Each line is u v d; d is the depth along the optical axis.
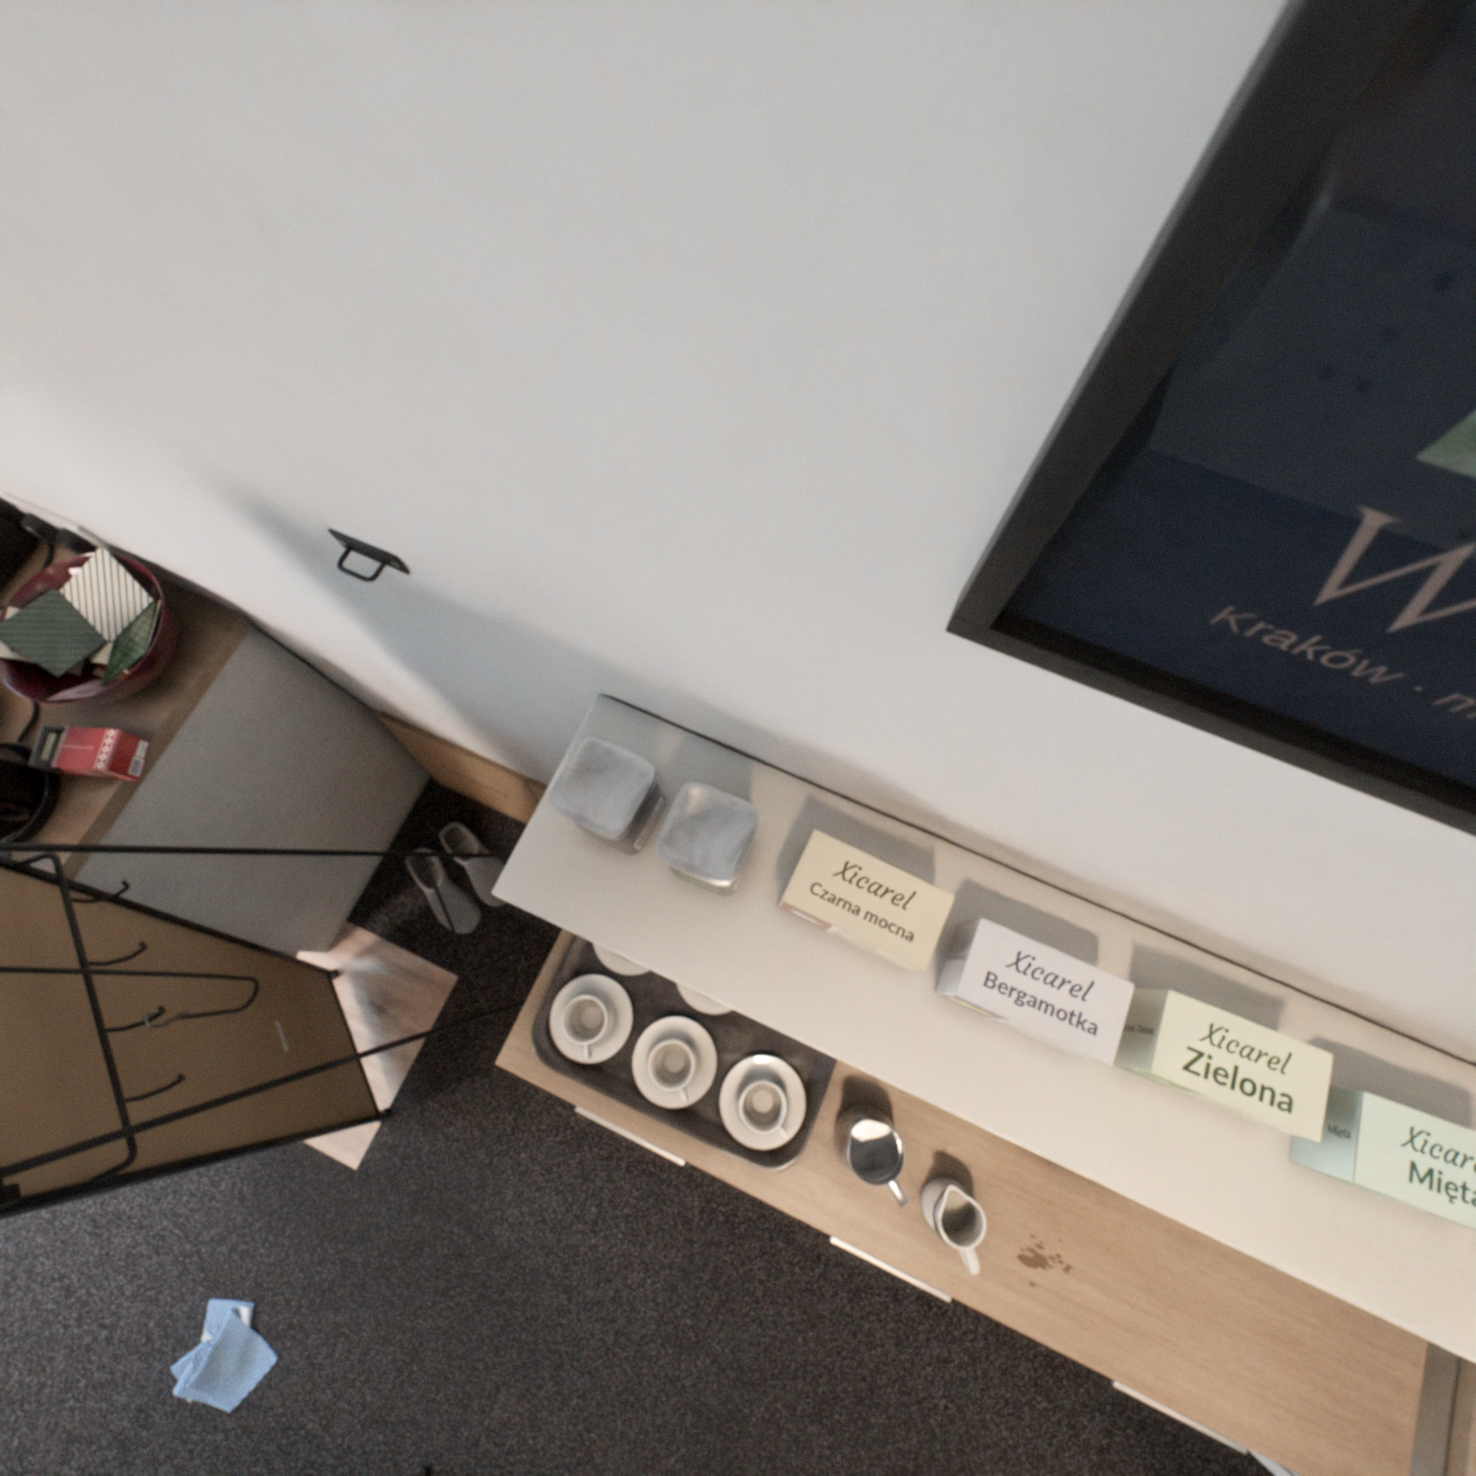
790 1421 1.689
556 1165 1.850
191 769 1.343
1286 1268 0.603
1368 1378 0.965
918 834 0.713
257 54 0.241
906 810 0.688
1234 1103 0.575
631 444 0.349
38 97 0.305
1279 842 0.433
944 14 0.158
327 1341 1.744
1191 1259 1.007
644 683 0.677
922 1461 1.664
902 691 0.465
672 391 0.303
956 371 0.237
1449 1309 0.593
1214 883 0.532
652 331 0.278
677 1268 1.781
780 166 0.202
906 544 0.329
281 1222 1.818
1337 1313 0.987
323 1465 1.673
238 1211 1.826
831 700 0.526
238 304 0.384
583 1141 1.865
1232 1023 0.592
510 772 1.683
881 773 0.624
